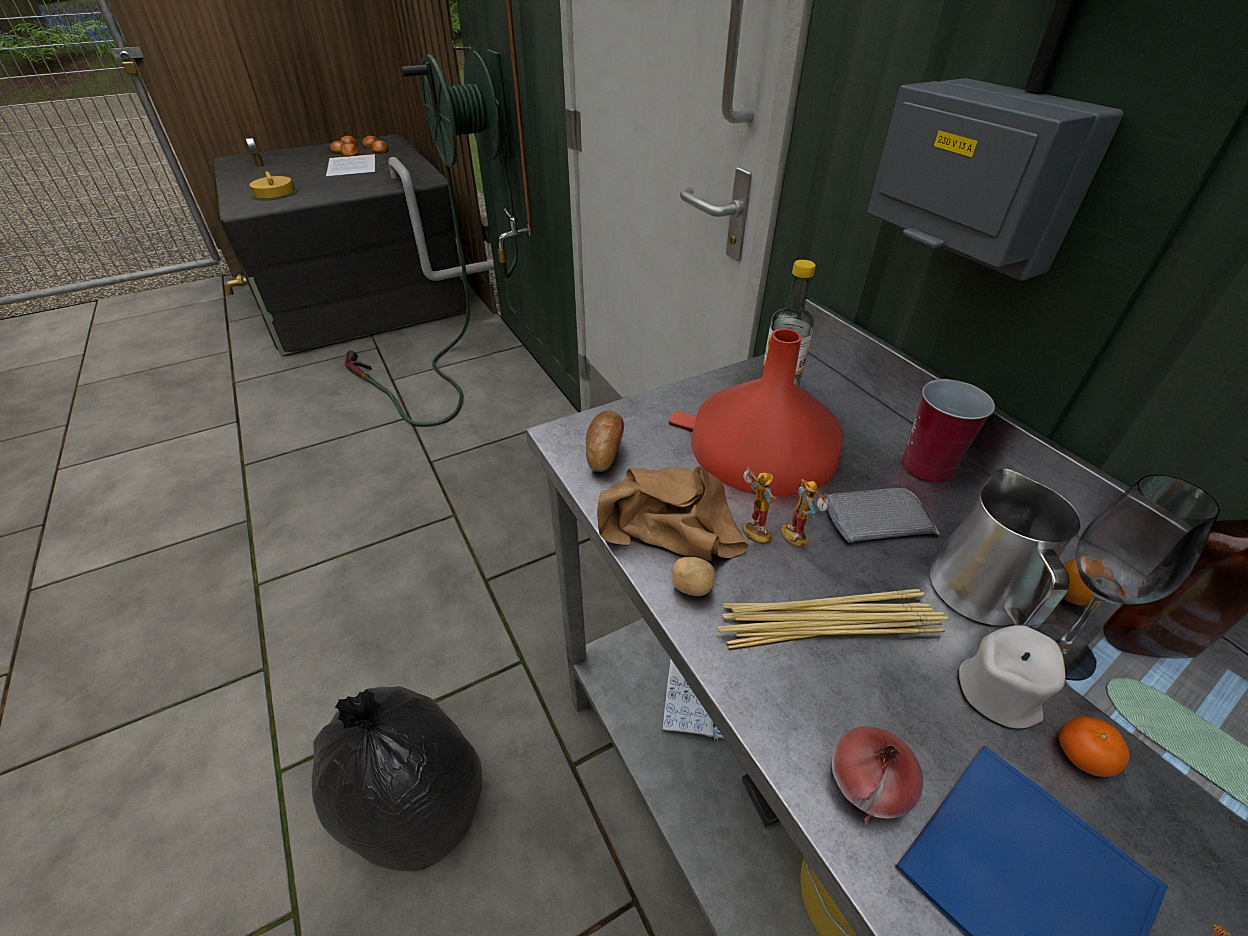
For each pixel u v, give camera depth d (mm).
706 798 1132
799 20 910
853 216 945
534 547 1885
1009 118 600
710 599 701
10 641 1636
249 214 2334
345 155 2924
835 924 832
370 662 1591
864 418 958
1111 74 604
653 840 1279
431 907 1190
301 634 1654
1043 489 650
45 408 2440
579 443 913
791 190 1041
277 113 3014
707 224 1295
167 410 2426
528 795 1346
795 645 656
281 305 2574
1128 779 550
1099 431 737
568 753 1419
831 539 769
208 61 2778
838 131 932
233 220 2313
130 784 1361
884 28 813
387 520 1973
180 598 1743
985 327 810
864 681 624
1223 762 556
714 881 1032
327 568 1825
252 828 1295
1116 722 589
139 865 1242
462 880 1225
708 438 851
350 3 2899
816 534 776
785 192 1055
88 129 5942
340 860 1251
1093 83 620
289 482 2108
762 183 1092
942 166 673
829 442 832
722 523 770
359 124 3211
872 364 980
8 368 2667
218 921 1171
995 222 641
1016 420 806
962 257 809
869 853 508
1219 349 601
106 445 2262
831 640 661
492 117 2001
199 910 1184
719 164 1198
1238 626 643
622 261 1694
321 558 1854
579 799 1340
